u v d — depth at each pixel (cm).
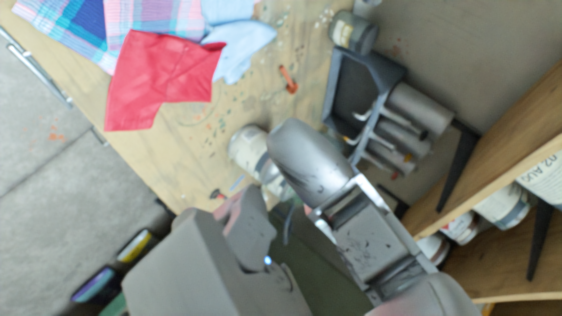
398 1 62.4
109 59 30.8
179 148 53.8
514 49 51.3
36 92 92.6
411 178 107.7
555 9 42.8
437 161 91.4
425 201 91.4
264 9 47.4
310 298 270.3
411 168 88.6
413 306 6.8
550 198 38.4
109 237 180.6
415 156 81.8
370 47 70.7
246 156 65.6
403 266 9.9
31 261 134.6
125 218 184.1
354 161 96.4
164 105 43.9
